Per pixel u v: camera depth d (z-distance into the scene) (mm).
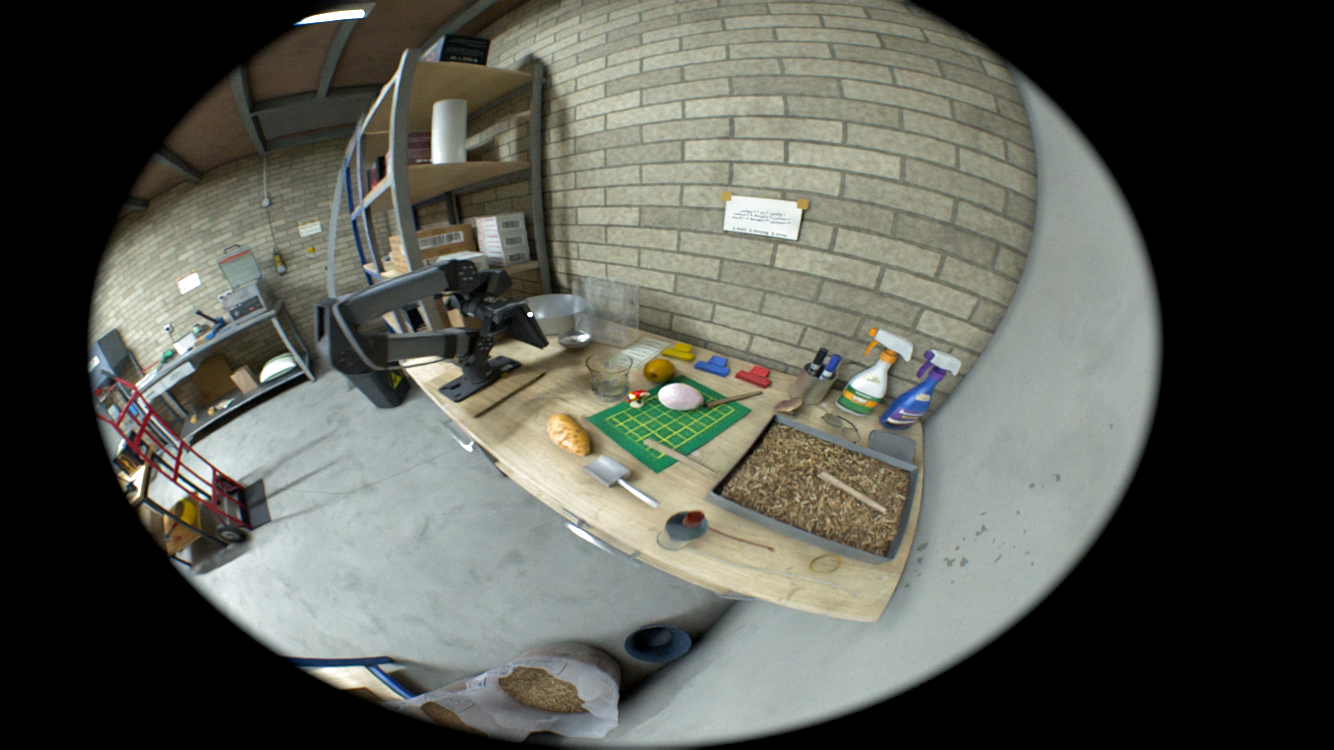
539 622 465
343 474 932
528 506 969
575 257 864
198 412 716
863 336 494
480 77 395
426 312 684
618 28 261
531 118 568
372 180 862
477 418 496
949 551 124
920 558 162
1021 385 179
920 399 375
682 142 475
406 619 331
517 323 502
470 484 1041
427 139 580
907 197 297
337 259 1783
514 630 412
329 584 332
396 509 836
